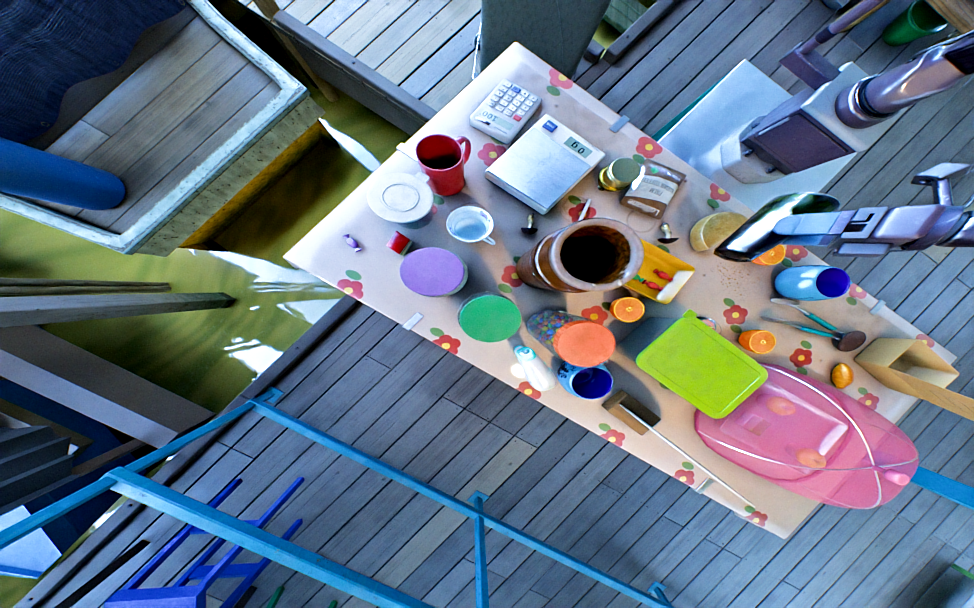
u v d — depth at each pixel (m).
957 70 0.378
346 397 1.211
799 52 0.462
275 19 1.072
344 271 0.439
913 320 1.459
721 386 0.412
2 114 0.915
